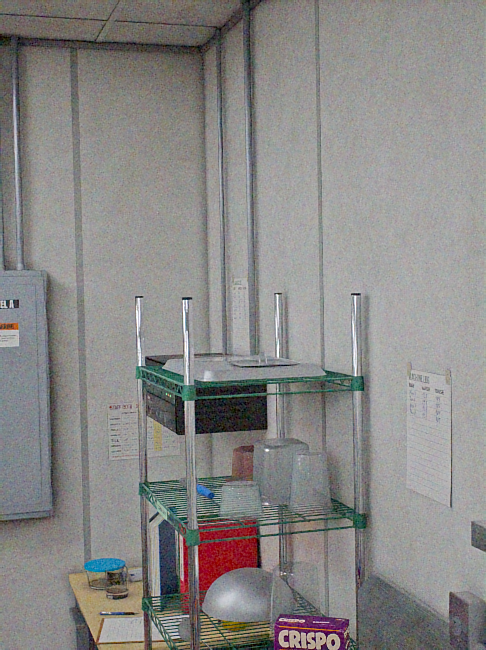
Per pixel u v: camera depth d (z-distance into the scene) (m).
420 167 2.097
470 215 1.905
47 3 3.147
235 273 3.455
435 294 2.051
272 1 2.982
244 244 3.340
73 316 3.668
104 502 3.727
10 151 3.579
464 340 1.943
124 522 3.752
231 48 3.412
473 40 1.873
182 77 3.758
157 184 3.744
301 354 2.838
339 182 2.526
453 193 1.965
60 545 3.683
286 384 2.973
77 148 3.649
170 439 3.792
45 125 3.613
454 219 1.965
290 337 2.924
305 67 2.733
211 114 3.691
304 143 2.759
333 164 2.561
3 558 3.623
